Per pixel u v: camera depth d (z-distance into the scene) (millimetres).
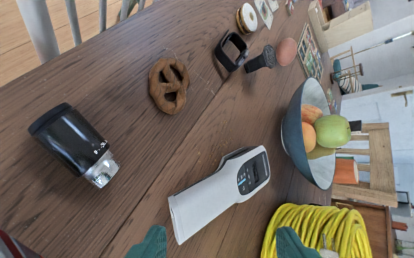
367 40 2798
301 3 746
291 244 107
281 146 487
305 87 497
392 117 1948
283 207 410
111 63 219
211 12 355
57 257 168
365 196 737
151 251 106
